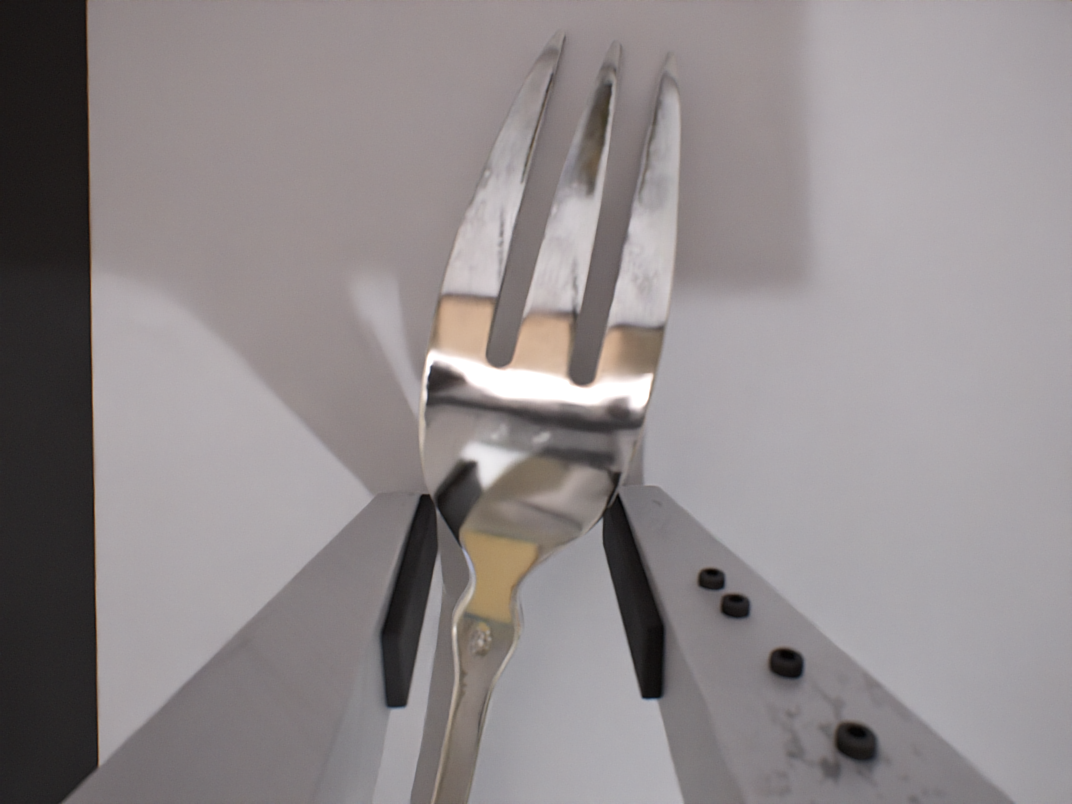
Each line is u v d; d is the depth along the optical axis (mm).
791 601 105
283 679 58
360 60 102
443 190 103
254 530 108
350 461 107
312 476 107
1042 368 101
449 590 107
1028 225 99
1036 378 101
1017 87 98
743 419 103
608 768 108
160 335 107
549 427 82
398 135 103
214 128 104
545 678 108
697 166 101
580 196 84
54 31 104
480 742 98
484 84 102
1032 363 101
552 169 102
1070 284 100
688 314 103
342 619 66
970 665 104
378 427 106
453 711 98
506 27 101
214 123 104
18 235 106
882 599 104
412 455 106
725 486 104
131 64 104
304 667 59
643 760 108
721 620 65
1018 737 105
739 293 102
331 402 106
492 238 82
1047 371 101
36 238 106
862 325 101
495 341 104
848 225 100
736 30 99
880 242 100
